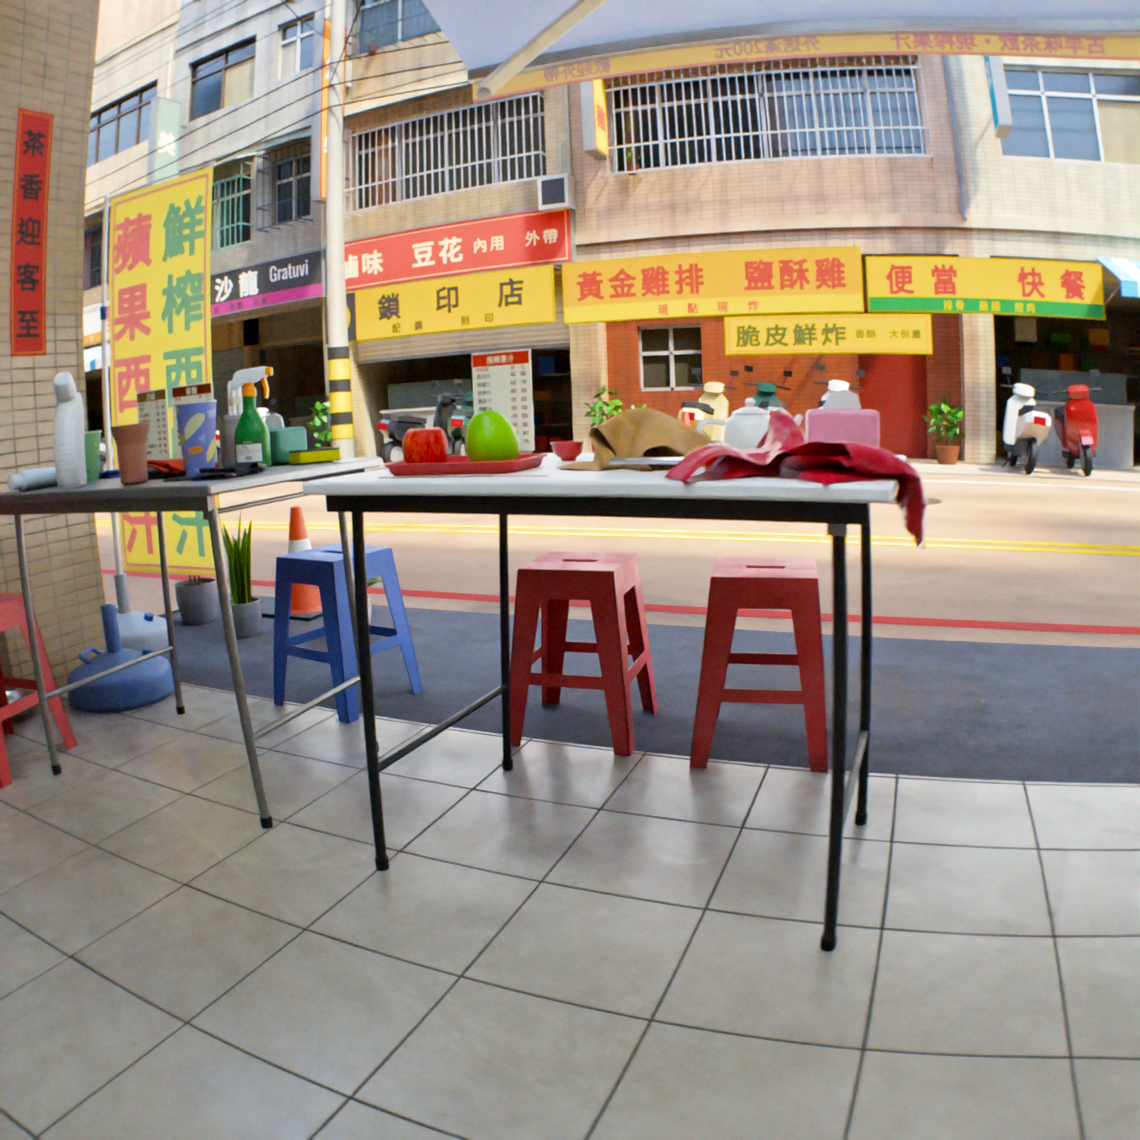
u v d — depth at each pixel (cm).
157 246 261.2
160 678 241.8
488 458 132.8
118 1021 98.9
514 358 167.9
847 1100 85.1
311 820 167.7
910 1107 81.6
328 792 181.3
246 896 137.4
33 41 205.4
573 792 179.8
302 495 179.2
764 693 183.7
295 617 340.4
